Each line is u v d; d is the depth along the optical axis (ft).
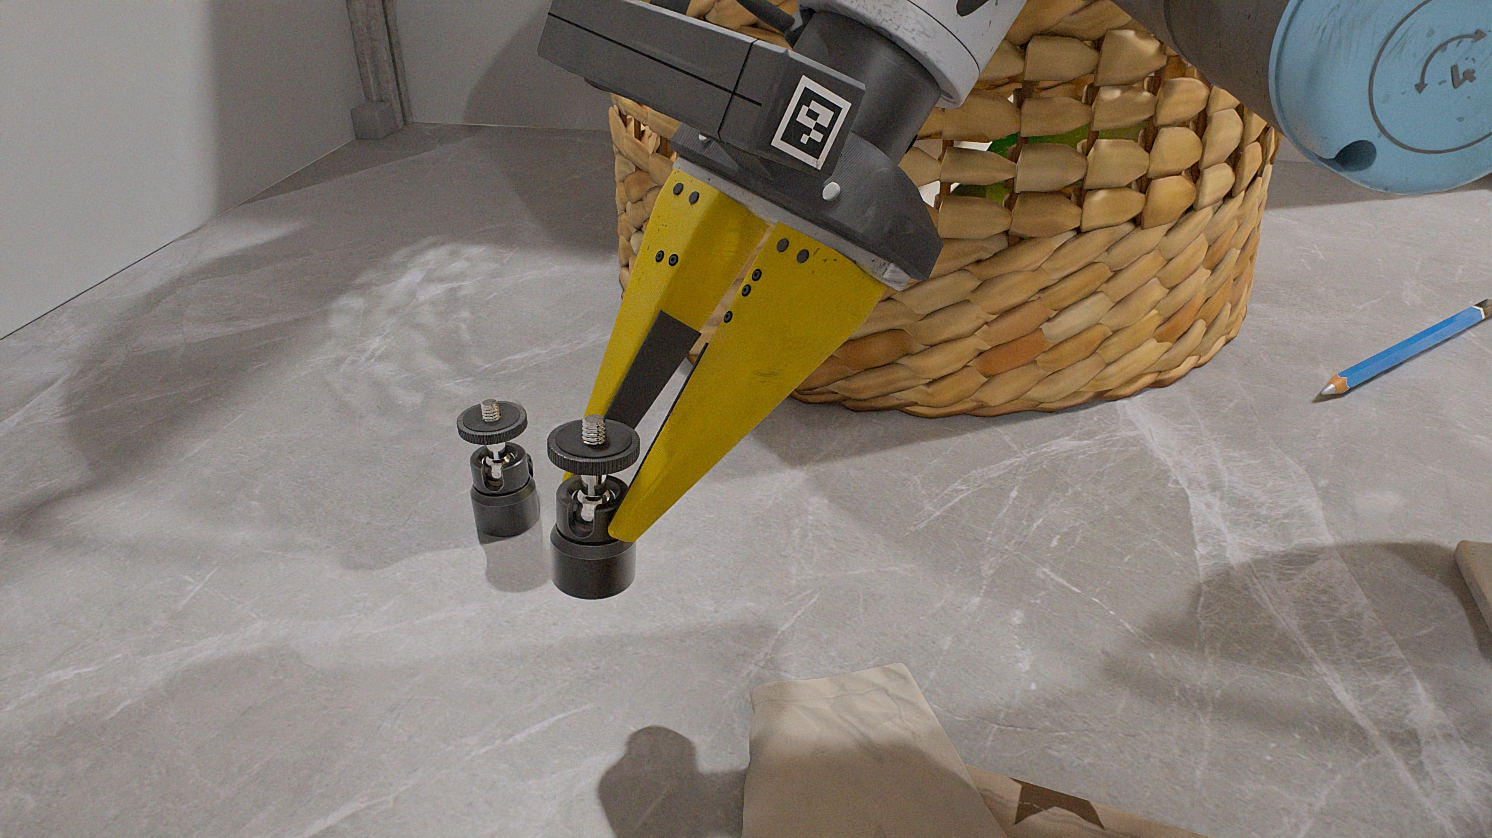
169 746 1.324
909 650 1.438
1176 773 1.258
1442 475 1.751
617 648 1.453
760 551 1.622
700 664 1.424
